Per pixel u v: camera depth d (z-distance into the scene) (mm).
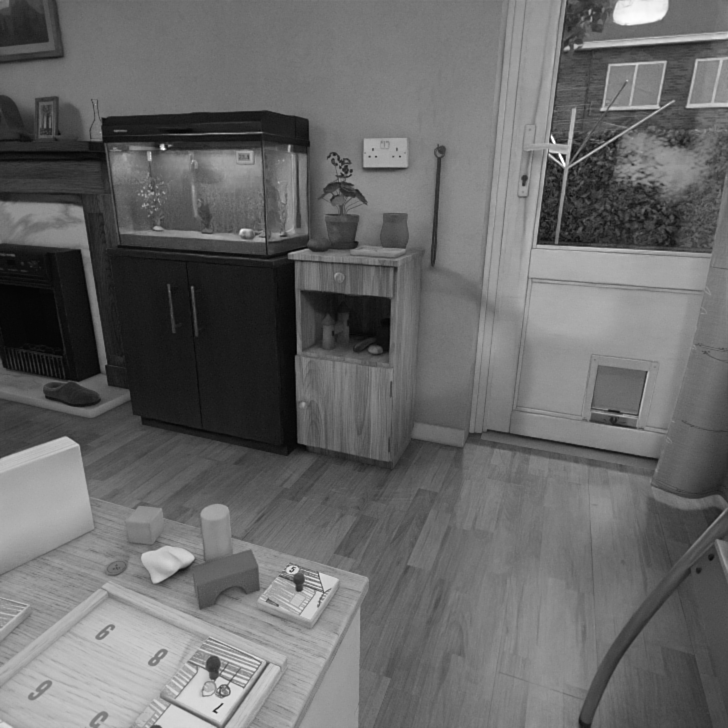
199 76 1873
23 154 2091
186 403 1899
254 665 469
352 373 1653
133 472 1739
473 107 1579
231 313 1703
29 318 2546
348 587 585
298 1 1670
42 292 2457
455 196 1677
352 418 1705
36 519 613
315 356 1706
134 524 640
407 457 1857
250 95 1825
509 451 1908
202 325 1762
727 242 1376
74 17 1986
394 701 985
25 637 516
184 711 427
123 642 505
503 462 1832
